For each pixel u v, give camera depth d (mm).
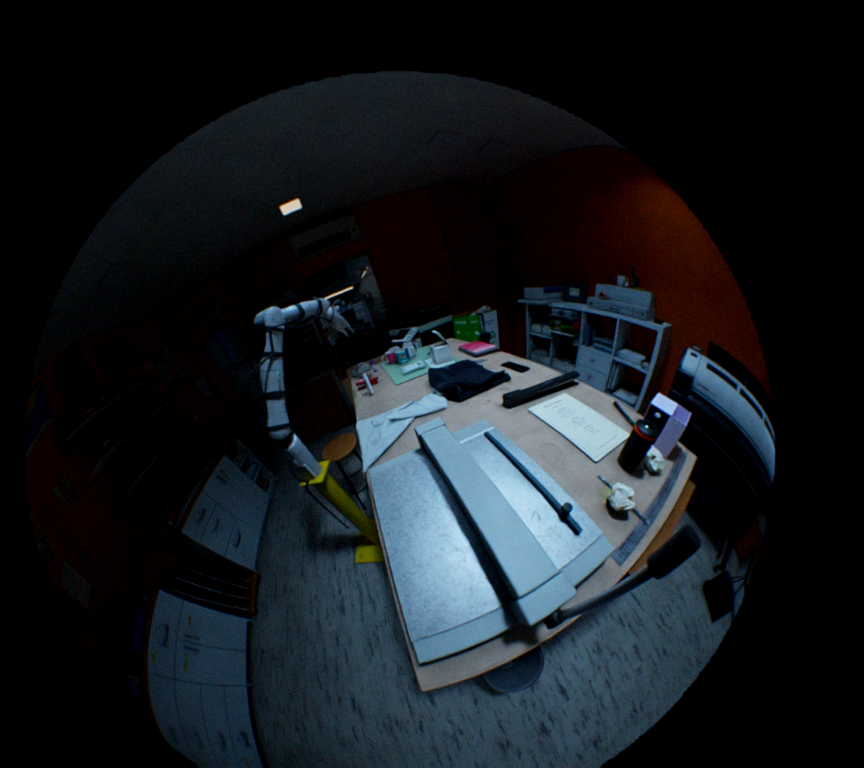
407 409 815
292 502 2028
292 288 1884
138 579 540
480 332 1747
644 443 252
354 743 354
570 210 700
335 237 1540
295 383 2556
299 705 549
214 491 1333
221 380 2344
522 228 1341
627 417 404
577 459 407
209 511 1199
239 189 431
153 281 625
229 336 2843
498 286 2176
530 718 300
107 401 534
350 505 1040
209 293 1483
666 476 242
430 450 441
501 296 2280
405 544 364
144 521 816
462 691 547
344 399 2594
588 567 211
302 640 924
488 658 202
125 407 812
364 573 1241
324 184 826
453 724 405
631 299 650
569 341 1350
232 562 1219
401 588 300
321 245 1564
